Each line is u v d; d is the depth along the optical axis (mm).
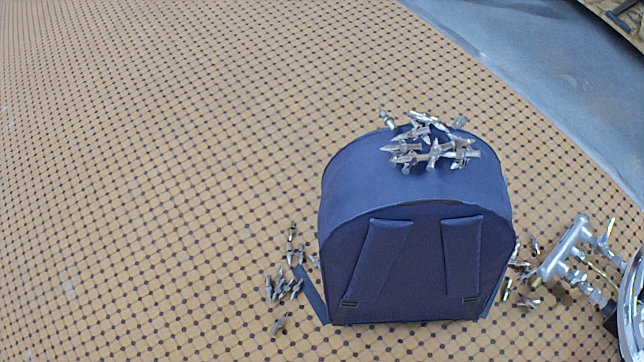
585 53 1397
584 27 1480
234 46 1488
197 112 1329
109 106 1377
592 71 1346
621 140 1180
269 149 1232
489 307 944
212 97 1359
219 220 1117
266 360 916
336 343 929
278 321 949
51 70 1525
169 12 1643
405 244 696
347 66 1395
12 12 1880
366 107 1294
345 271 763
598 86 1307
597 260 976
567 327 895
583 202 1071
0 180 1242
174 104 1355
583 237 960
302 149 1224
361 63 1399
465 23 1499
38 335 949
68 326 967
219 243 1081
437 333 924
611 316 820
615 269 918
